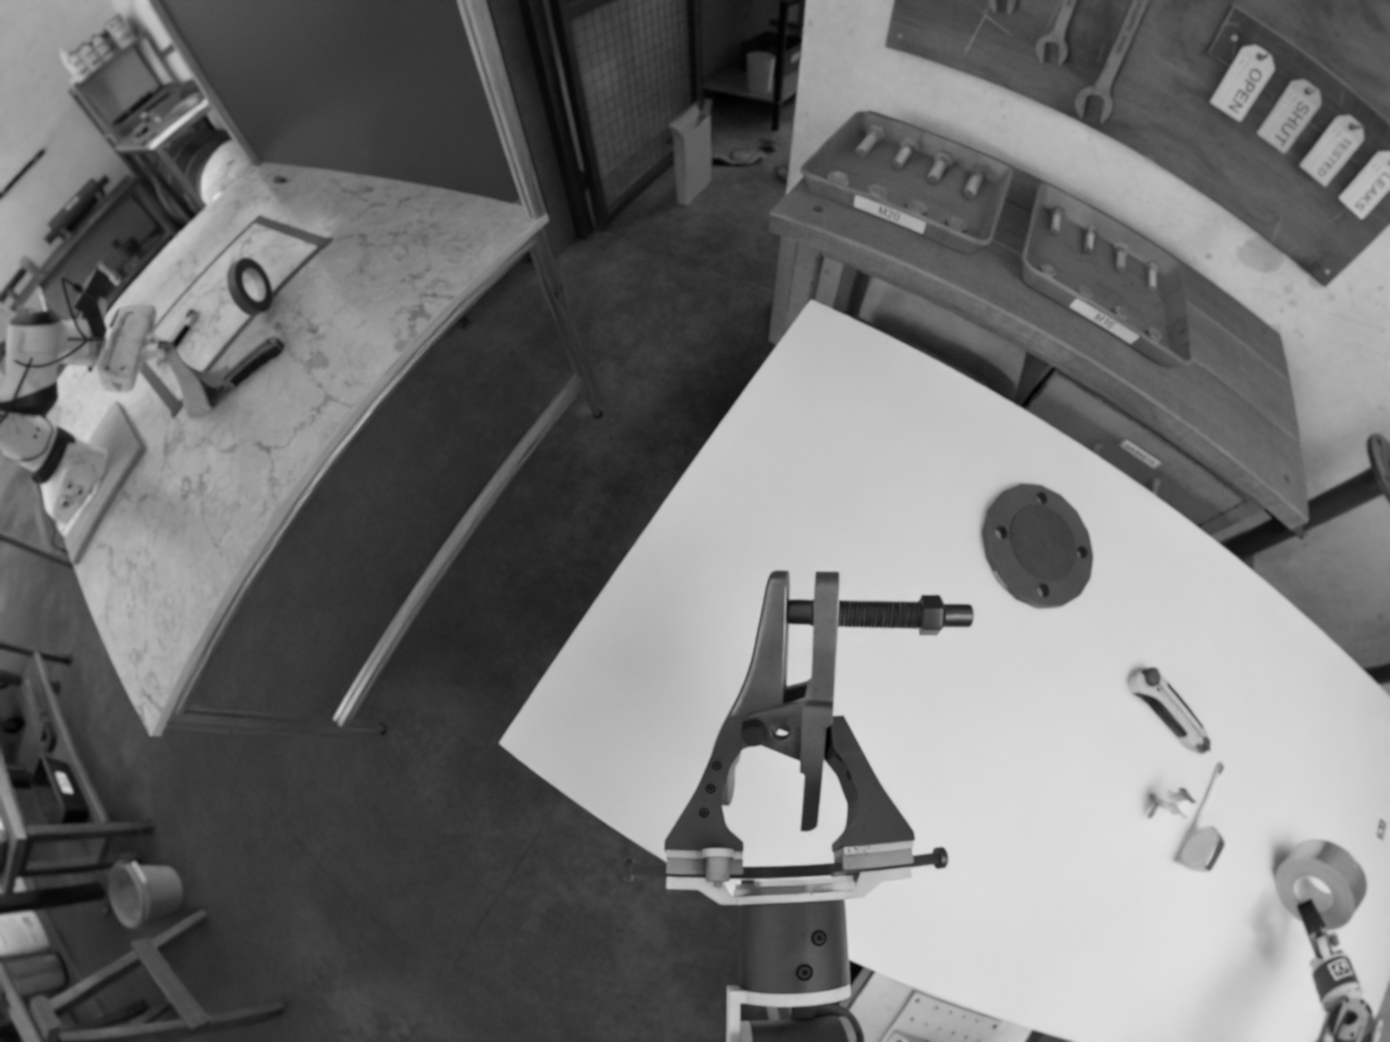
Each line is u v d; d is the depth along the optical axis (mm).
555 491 1453
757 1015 923
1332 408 608
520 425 1542
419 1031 877
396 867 1062
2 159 931
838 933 196
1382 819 343
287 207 998
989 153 754
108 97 1354
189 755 1140
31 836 572
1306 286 507
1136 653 506
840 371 662
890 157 717
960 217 654
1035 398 697
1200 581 533
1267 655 484
